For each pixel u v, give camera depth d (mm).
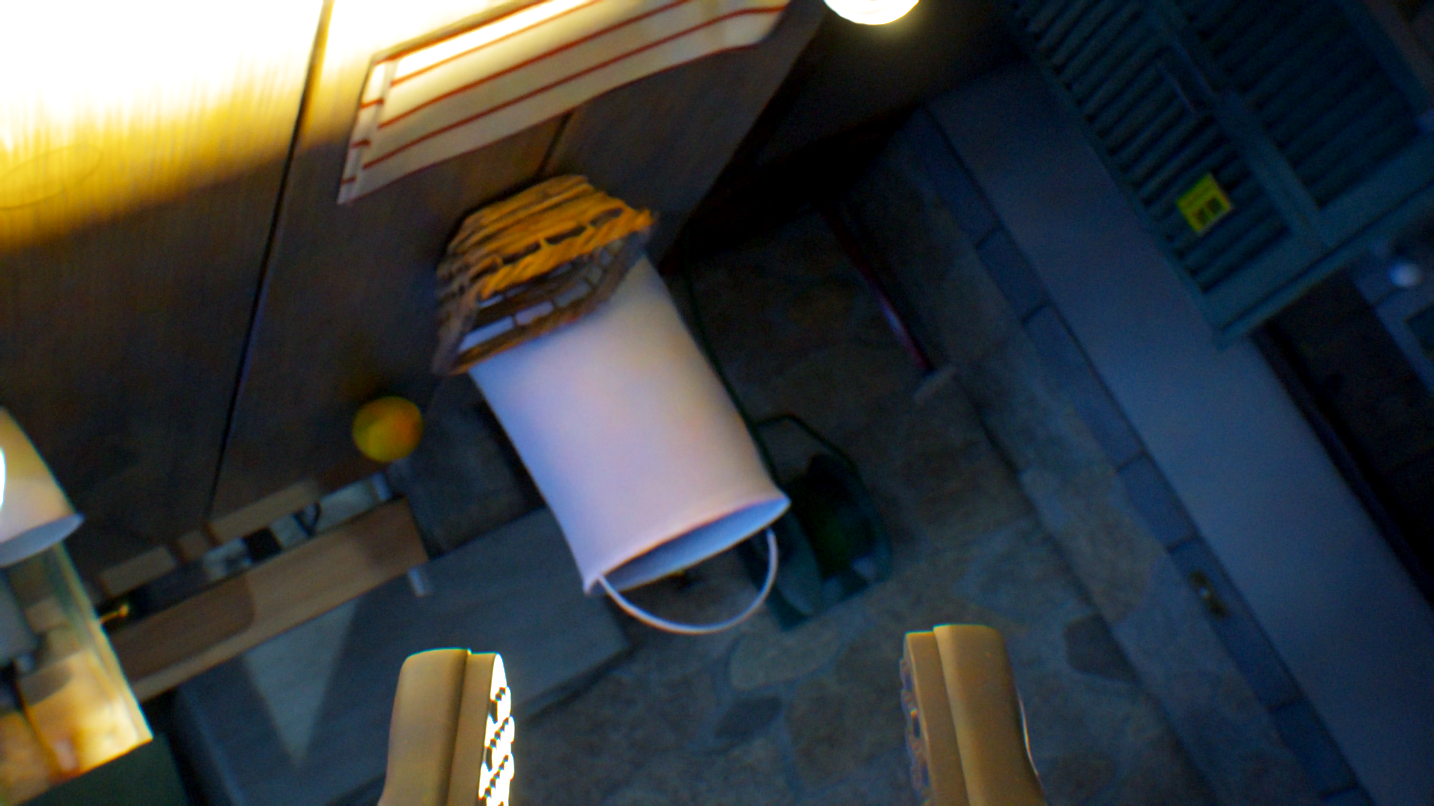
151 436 1728
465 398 2172
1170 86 3843
